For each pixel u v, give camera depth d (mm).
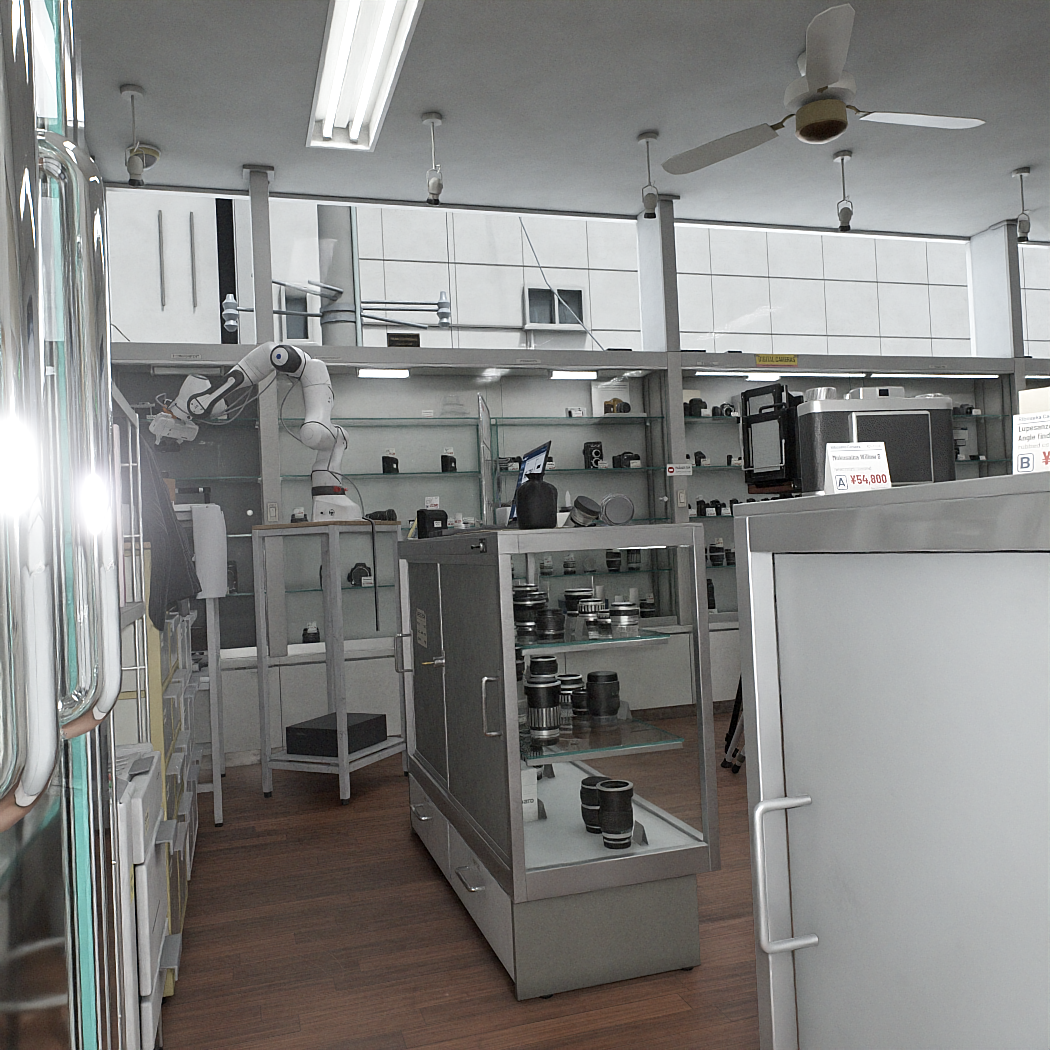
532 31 3087
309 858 2744
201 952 2124
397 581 3692
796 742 822
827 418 780
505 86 3449
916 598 669
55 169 196
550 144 3969
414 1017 1784
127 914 1259
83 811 397
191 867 2600
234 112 3552
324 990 1911
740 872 2468
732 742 3583
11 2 126
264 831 3034
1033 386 5669
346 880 2546
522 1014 1776
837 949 776
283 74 3288
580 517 1968
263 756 3459
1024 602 578
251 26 2981
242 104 3492
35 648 124
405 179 4272
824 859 789
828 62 2986
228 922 2291
